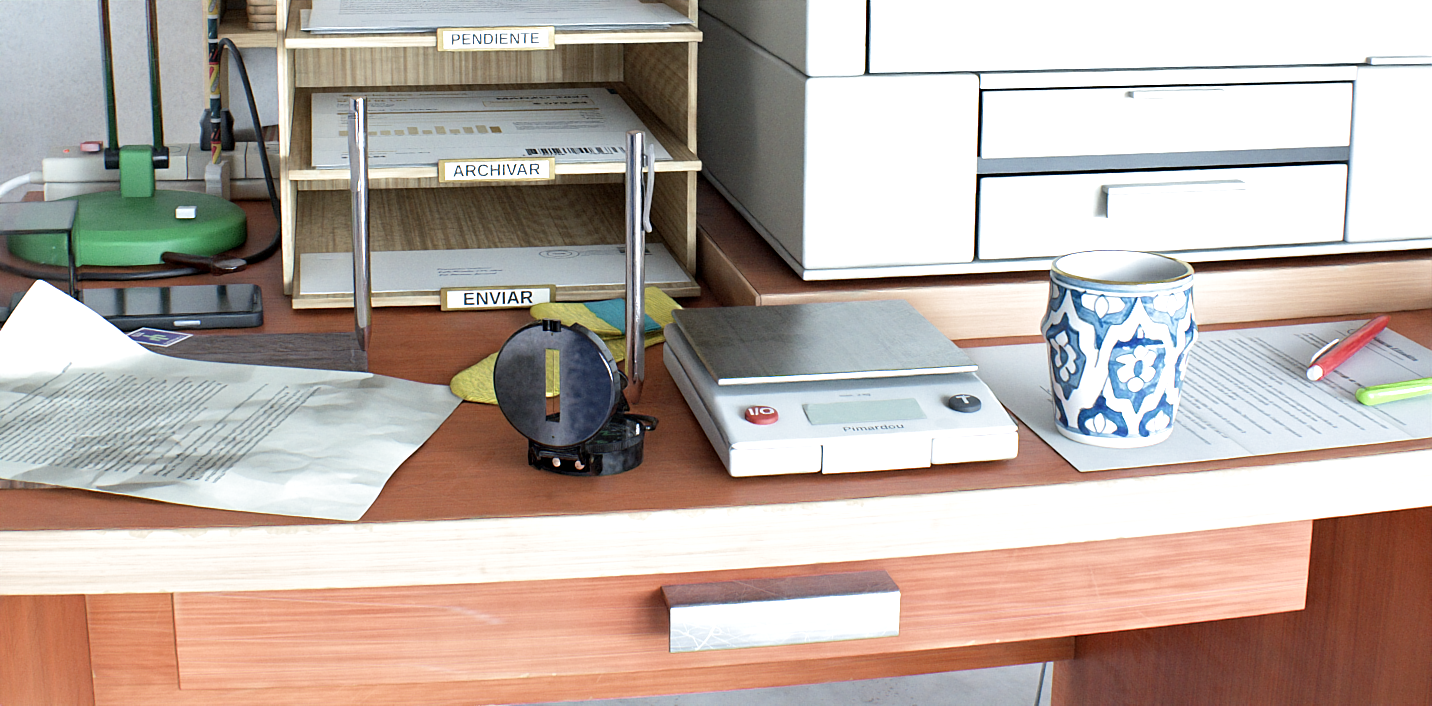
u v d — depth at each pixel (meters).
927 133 1.173
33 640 1.274
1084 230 1.199
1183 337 0.973
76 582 0.855
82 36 2.879
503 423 1.021
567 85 1.549
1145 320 0.964
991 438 0.955
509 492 0.921
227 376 1.073
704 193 1.437
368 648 0.929
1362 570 1.212
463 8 1.318
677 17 1.292
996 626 0.986
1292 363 1.122
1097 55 1.186
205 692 1.578
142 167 1.421
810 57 1.155
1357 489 0.963
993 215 1.187
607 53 1.569
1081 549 0.989
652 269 1.302
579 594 0.944
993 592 0.983
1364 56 1.218
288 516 0.882
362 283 1.120
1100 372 0.971
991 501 0.927
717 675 1.655
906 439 0.947
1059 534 0.936
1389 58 1.213
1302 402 1.049
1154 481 0.941
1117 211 1.188
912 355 1.023
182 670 0.915
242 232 1.391
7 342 1.066
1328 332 1.185
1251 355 1.139
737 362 1.010
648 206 1.040
